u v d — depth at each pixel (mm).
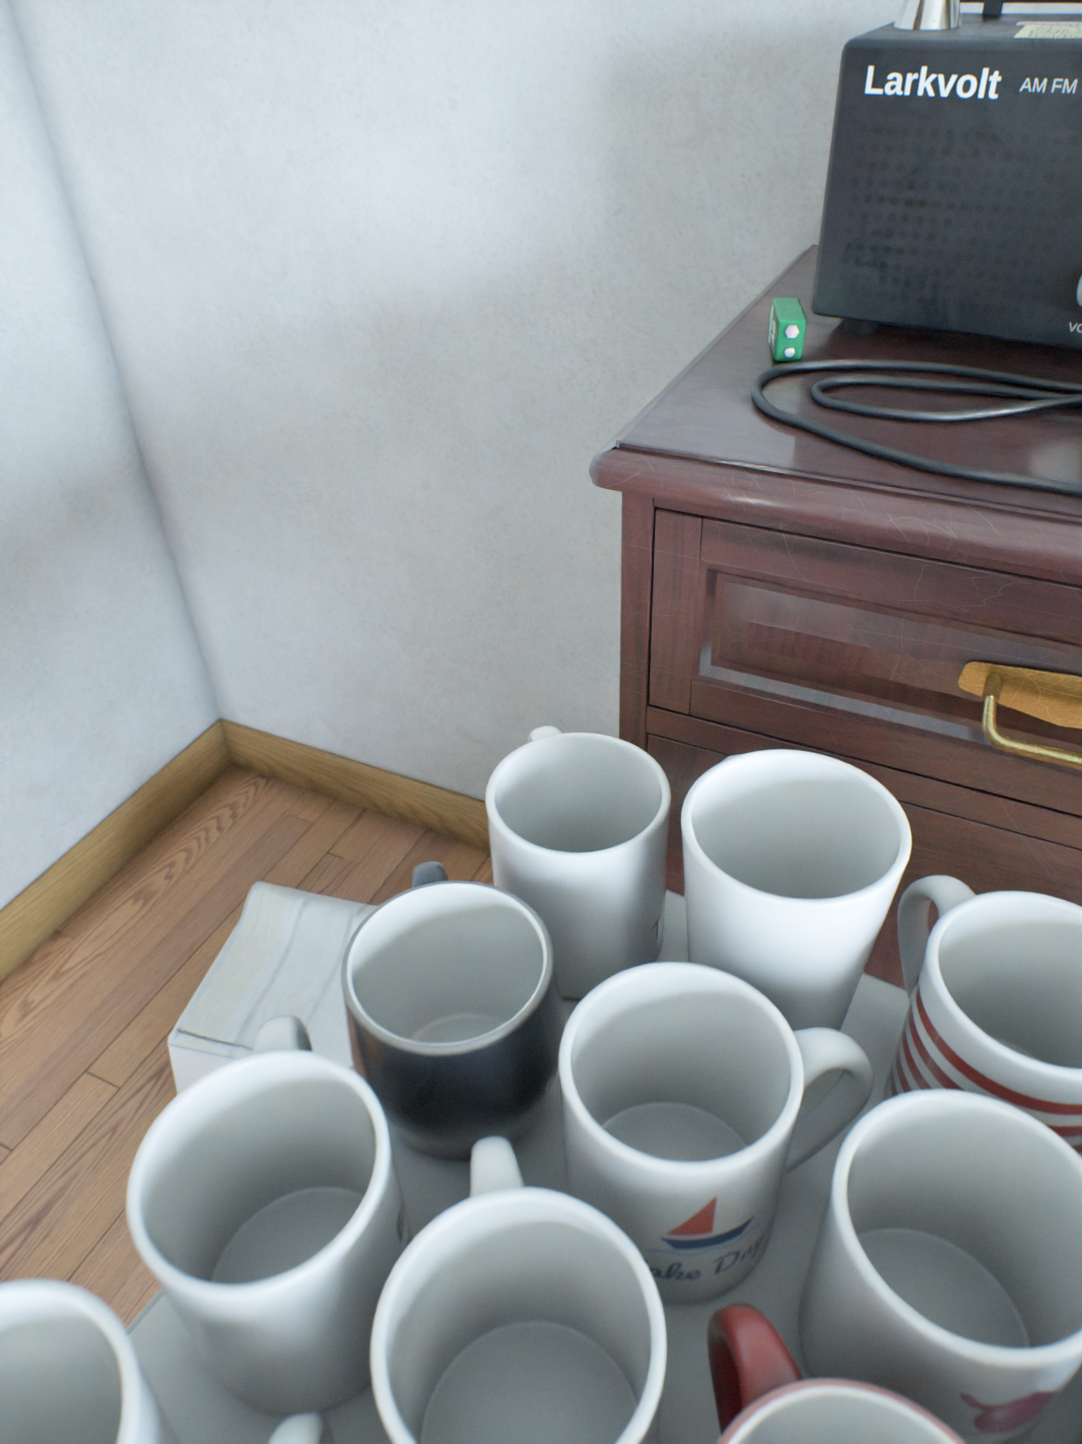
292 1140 391
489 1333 370
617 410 1058
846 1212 310
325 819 1633
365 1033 379
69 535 1340
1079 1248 323
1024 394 588
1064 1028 426
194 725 1650
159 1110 1250
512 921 430
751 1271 391
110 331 1307
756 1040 381
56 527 1318
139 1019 1353
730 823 443
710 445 560
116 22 1055
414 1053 369
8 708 1321
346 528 1324
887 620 573
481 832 1550
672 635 635
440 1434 346
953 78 568
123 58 1075
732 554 584
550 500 1160
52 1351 305
